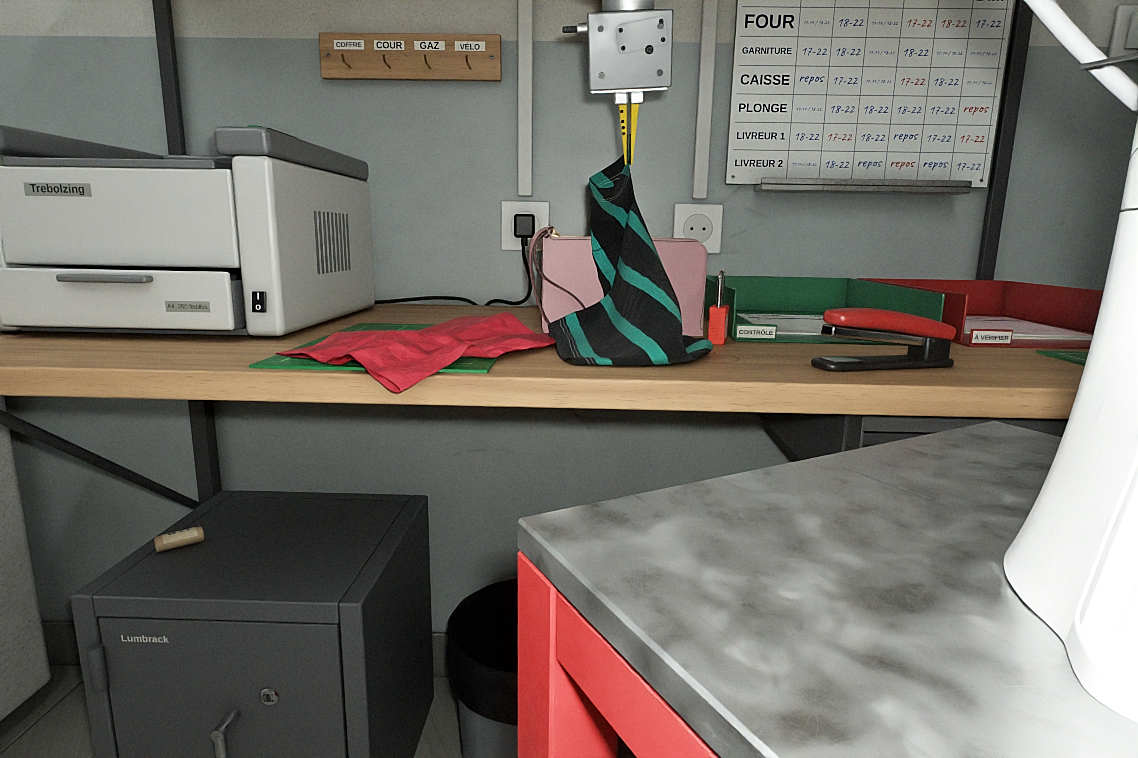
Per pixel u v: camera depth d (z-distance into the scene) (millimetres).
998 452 409
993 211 1098
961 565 265
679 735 204
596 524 297
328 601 834
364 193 1014
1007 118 1068
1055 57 1063
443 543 1270
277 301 742
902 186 1060
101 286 722
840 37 1054
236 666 855
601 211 755
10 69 1108
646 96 1092
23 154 748
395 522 1066
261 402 1220
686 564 262
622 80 669
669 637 214
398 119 1109
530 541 291
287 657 850
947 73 1061
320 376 582
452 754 1129
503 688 885
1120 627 200
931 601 238
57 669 1329
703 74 1069
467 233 1146
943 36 1050
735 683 192
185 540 965
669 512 311
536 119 1104
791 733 173
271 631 843
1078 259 1128
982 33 1047
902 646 211
